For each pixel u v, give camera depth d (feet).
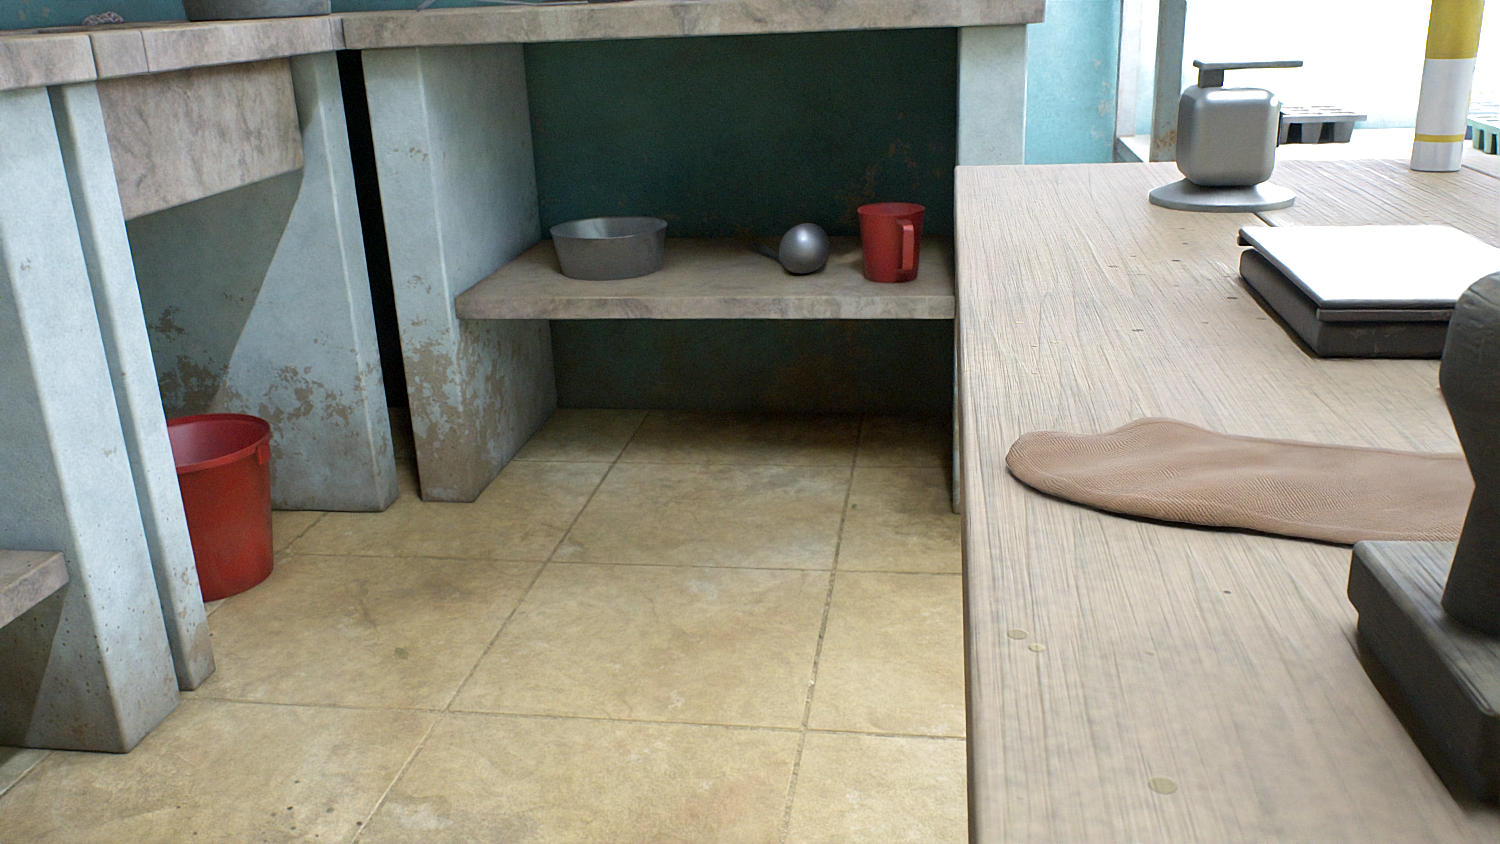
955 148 7.998
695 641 5.750
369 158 8.628
